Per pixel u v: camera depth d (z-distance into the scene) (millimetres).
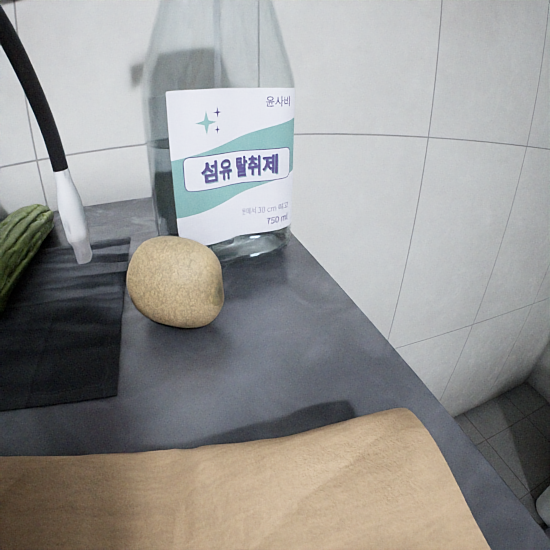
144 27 289
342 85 379
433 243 549
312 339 173
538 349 942
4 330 170
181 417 131
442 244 557
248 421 130
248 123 189
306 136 399
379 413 95
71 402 133
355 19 341
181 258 154
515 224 598
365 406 136
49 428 120
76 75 292
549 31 407
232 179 201
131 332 176
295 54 346
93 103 311
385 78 387
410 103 413
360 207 471
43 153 318
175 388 144
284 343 171
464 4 358
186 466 98
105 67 298
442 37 376
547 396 954
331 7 327
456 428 123
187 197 192
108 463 99
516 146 503
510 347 848
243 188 208
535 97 465
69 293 205
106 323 180
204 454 100
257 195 213
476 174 506
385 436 86
